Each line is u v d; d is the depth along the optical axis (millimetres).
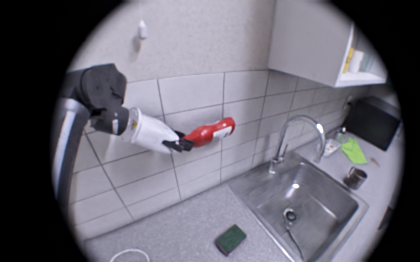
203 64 428
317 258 508
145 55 339
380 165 933
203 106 490
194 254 504
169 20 325
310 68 419
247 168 829
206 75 442
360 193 740
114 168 428
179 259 487
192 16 346
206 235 561
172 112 444
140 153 453
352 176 748
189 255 500
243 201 685
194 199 685
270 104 662
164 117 439
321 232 745
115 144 397
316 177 879
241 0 381
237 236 533
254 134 709
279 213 834
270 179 801
